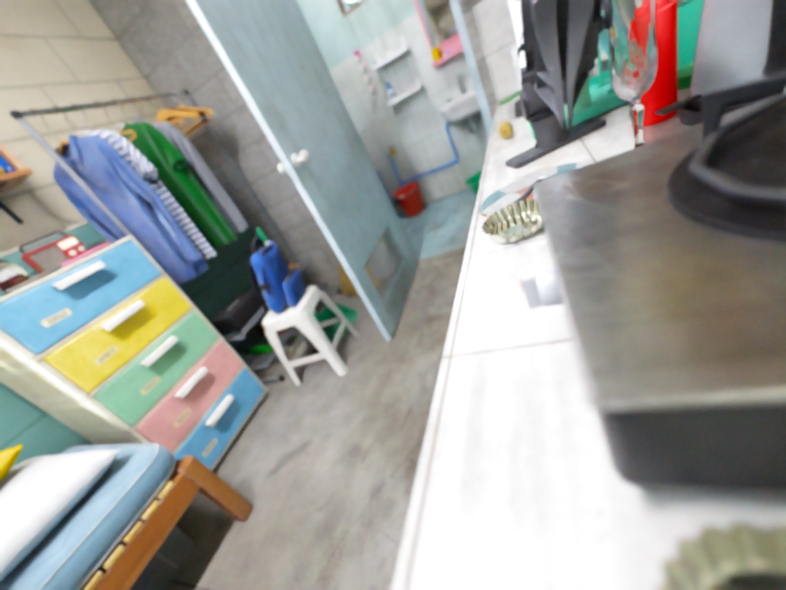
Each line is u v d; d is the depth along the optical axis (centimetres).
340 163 180.3
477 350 33.8
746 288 16.3
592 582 17.1
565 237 26.7
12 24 169.4
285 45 159.2
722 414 13.8
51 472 106.0
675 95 57.5
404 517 105.9
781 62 39.6
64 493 100.7
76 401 131.4
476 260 48.7
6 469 110.5
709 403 13.4
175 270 179.8
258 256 159.4
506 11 152.6
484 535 20.6
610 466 20.6
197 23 191.3
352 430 145.9
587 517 19.2
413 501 24.2
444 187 352.6
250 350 217.5
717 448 14.8
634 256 21.4
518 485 22.0
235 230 200.1
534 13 34.0
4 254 148.7
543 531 19.5
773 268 16.6
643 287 19.0
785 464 14.5
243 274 251.4
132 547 101.5
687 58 69.9
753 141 25.6
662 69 55.4
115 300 140.5
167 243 168.7
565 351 29.0
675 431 14.9
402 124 328.1
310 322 170.4
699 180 24.4
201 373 161.4
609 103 75.0
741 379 13.3
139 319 146.5
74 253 154.3
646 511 18.3
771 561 15.2
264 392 194.6
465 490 23.3
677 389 13.9
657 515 18.0
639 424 15.1
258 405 193.9
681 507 17.9
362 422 147.1
